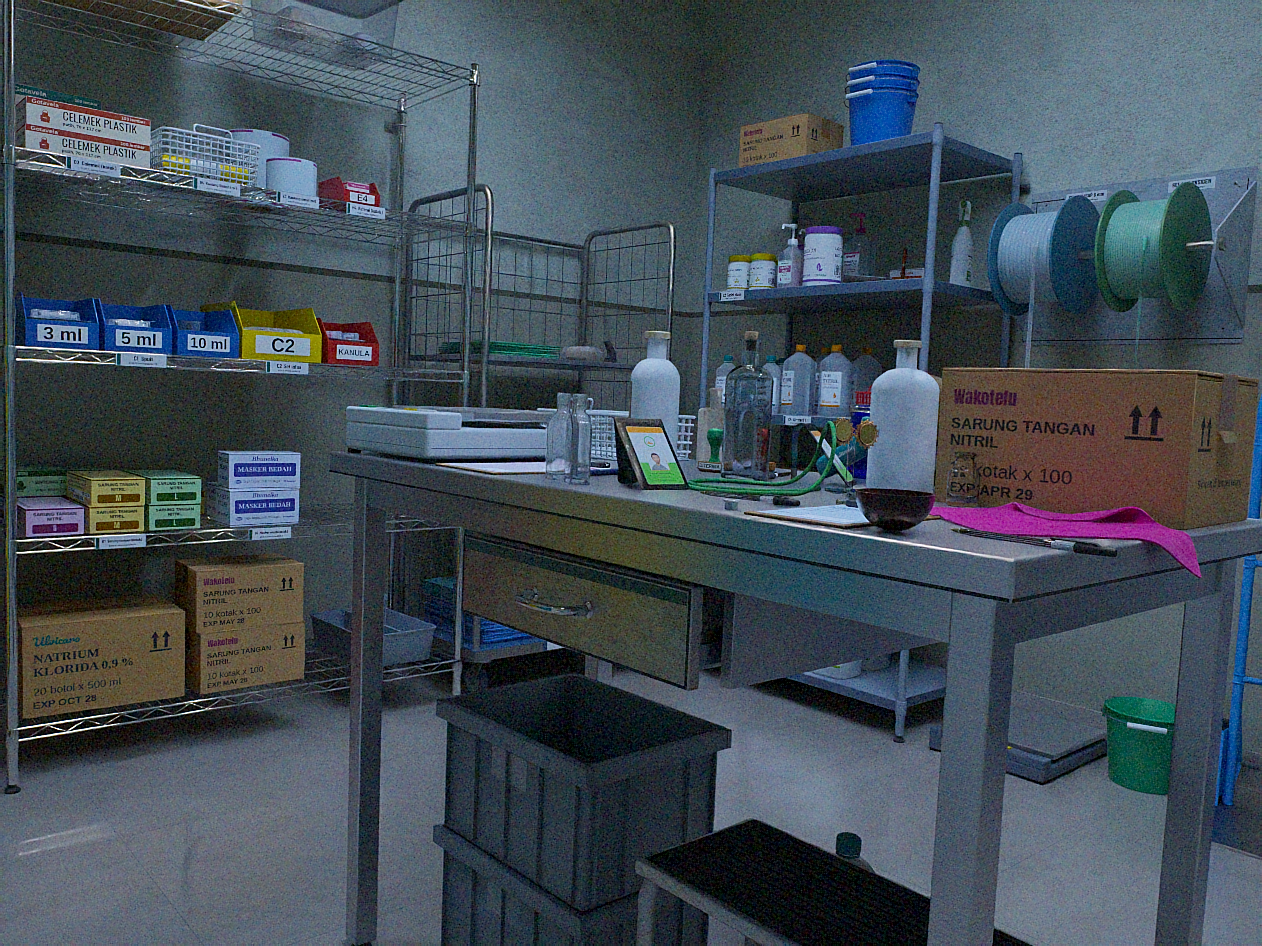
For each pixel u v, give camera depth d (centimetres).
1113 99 290.3
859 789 255.3
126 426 284.4
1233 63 266.5
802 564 96.6
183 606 268.3
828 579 94.3
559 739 187.7
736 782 256.5
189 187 244.2
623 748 178.7
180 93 285.9
